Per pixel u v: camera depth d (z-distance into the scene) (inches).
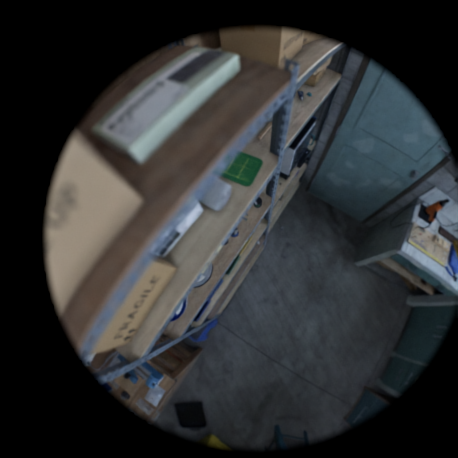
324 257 84.40
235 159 27.96
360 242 86.39
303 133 46.92
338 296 79.57
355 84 41.33
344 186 75.96
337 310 77.92
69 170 6.76
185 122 14.21
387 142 49.67
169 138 13.74
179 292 22.65
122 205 10.63
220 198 23.57
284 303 78.85
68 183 7.03
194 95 13.52
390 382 60.81
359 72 38.01
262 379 70.39
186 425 63.96
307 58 23.13
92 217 9.19
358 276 81.94
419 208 56.26
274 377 70.60
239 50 20.72
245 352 73.39
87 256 10.14
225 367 71.67
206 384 69.65
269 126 34.43
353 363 71.66
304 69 22.20
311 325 76.31
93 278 10.73
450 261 49.73
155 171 12.88
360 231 87.93
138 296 17.94
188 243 24.40
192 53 14.83
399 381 56.91
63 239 8.12
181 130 13.96
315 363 72.01
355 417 59.02
